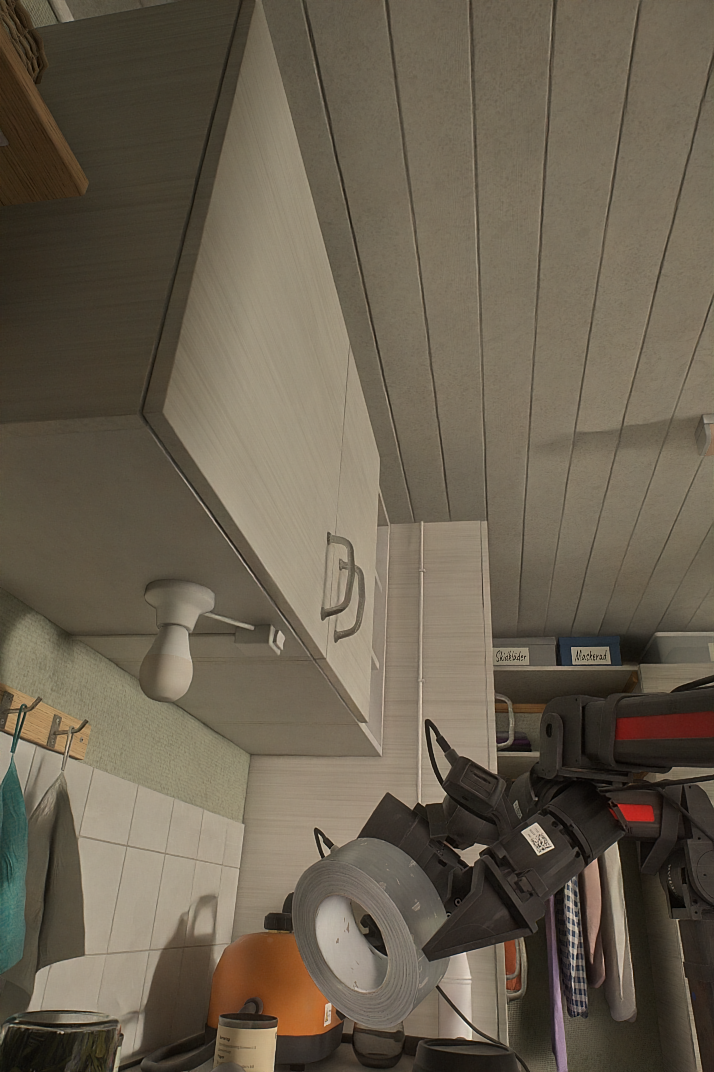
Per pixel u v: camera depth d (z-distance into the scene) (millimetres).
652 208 1299
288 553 881
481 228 1356
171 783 1318
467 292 1495
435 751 1674
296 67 1113
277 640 936
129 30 848
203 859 1426
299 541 935
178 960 1299
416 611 1851
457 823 741
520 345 1625
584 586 2759
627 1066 2771
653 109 1142
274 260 868
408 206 1321
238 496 709
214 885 1476
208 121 724
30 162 626
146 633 996
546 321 1556
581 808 604
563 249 1388
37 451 601
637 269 1421
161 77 782
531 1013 2905
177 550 756
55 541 752
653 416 1825
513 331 1587
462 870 662
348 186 1291
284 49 1091
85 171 720
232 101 739
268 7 1041
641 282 1449
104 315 609
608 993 2690
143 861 1184
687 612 2931
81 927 840
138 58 812
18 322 625
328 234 1385
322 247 1147
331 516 1137
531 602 2922
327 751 1665
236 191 738
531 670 3019
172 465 609
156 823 1234
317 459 1055
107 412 554
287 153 950
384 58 1095
